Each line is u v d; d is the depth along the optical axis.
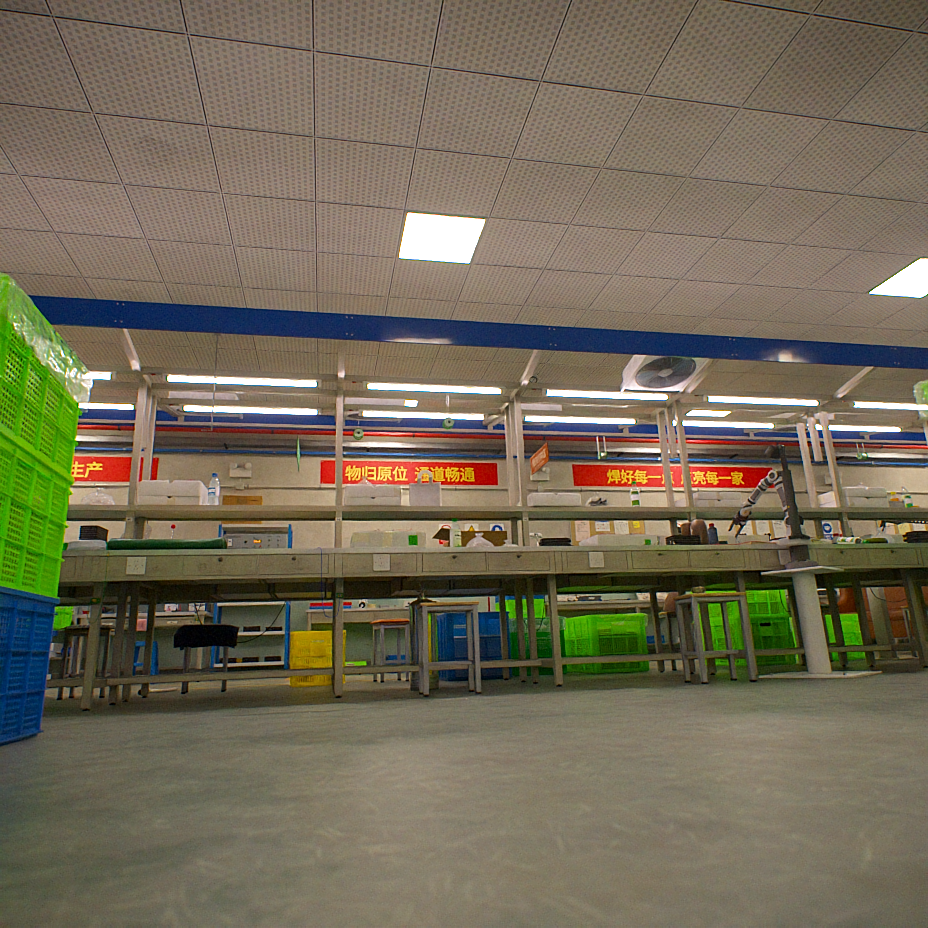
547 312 6.181
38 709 2.127
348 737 1.771
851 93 3.825
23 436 1.990
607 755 1.313
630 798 0.937
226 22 3.251
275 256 5.156
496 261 5.338
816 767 1.107
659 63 3.577
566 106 3.837
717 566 3.934
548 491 9.447
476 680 3.356
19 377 1.961
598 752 1.354
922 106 3.940
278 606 8.337
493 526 9.147
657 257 5.371
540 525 9.287
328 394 4.524
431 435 8.984
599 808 0.886
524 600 7.723
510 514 4.588
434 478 9.173
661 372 4.491
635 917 0.527
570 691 3.272
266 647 8.182
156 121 3.825
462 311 6.101
